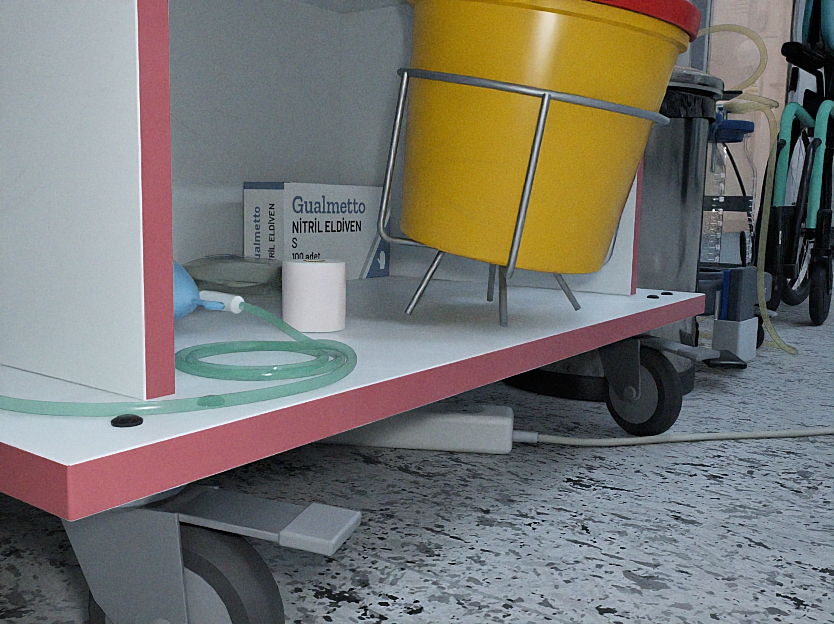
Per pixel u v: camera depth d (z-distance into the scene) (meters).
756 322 1.256
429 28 0.585
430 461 0.788
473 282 0.991
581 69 0.544
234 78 0.935
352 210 0.976
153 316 0.375
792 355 1.413
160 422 0.342
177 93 0.872
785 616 0.501
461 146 0.577
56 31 0.389
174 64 0.866
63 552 0.569
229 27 0.922
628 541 0.609
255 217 0.902
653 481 0.744
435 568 0.556
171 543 0.362
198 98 0.896
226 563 0.366
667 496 0.706
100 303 0.389
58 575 0.534
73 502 0.289
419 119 0.607
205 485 0.396
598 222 0.602
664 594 0.526
